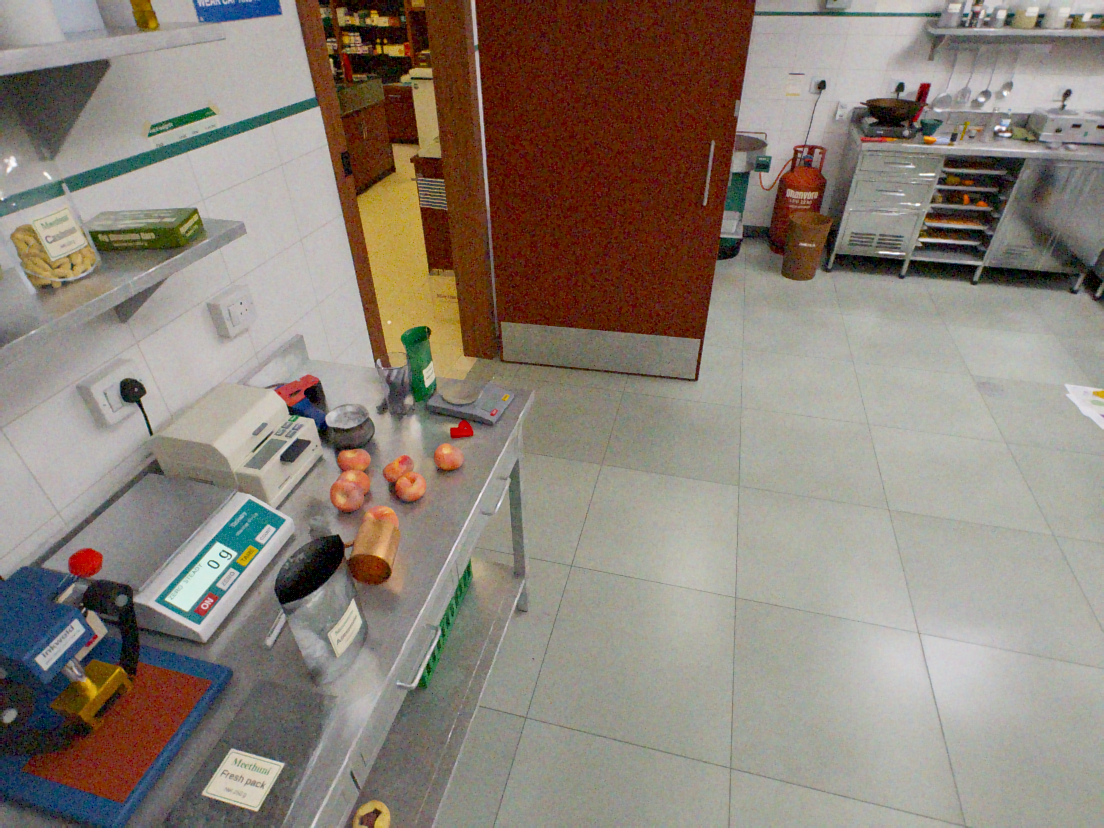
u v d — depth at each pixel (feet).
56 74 3.167
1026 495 8.588
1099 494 8.593
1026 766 5.731
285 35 5.191
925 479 8.865
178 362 4.572
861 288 13.935
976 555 7.741
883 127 13.035
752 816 5.417
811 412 10.182
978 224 13.660
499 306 10.809
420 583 3.794
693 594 7.302
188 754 2.988
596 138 8.884
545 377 11.091
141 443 4.360
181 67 4.264
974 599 7.215
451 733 5.360
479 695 5.633
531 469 9.104
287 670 3.337
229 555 3.706
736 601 7.218
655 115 8.560
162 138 4.196
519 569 6.664
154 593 3.395
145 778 2.809
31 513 3.681
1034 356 11.536
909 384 10.820
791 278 14.326
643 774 5.701
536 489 8.762
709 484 8.817
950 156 14.309
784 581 7.443
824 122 14.616
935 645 6.740
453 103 9.064
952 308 13.118
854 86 14.064
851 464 9.138
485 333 11.282
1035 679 6.416
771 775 5.686
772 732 6.000
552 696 6.309
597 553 7.815
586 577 7.514
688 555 7.777
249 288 5.175
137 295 3.892
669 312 10.250
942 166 12.792
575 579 7.491
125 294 3.224
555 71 8.481
